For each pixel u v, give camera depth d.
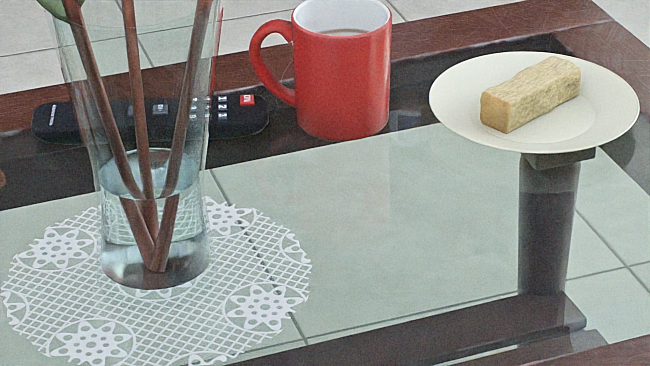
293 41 1.240
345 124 1.248
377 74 1.236
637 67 1.361
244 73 1.360
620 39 1.407
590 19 1.442
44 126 1.249
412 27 1.432
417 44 1.403
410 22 1.440
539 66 1.290
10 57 2.327
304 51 1.227
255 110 1.268
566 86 1.291
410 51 1.391
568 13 1.453
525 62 1.343
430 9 2.449
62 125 1.250
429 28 1.430
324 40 1.210
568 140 1.243
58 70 2.290
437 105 1.276
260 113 1.263
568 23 1.435
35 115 1.265
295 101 1.274
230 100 1.282
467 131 1.245
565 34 1.416
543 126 1.266
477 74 1.328
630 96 1.285
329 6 1.274
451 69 1.326
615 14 2.427
